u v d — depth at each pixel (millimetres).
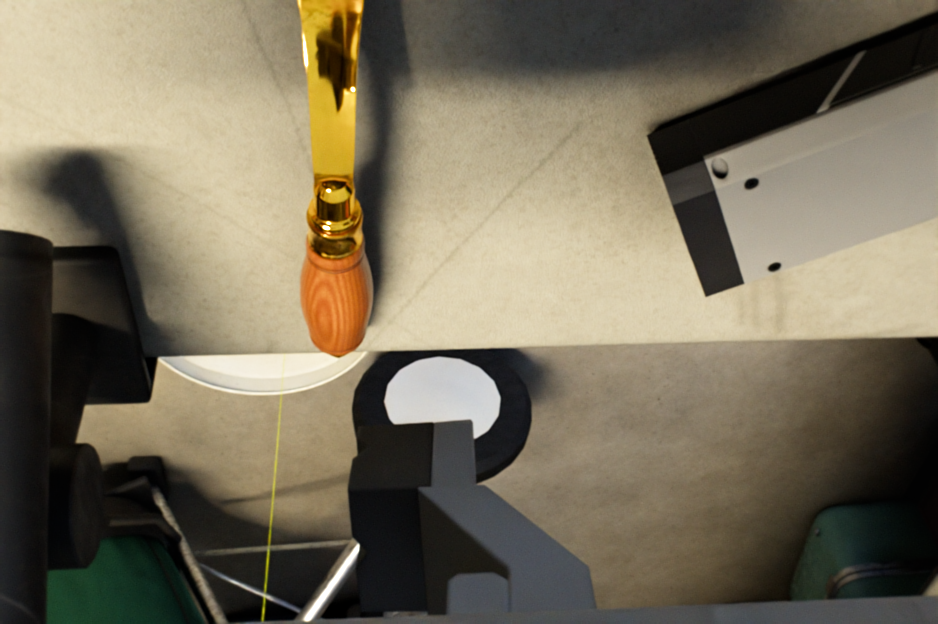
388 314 395
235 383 1144
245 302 384
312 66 289
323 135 298
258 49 310
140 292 376
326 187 304
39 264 288
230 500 1719
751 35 321
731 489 1828
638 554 1958
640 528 1893
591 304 401
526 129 339
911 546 1807
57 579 1384
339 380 1528
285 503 1739
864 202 324
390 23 308
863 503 1885
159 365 1471
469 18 309
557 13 310
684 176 317
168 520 1571
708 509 1868
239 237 361
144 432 1574
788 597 2133
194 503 1716
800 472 1809
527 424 1374
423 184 352
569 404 1617
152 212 350
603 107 336
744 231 328
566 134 342
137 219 352
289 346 403
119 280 361
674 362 1566
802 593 1982
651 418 1661
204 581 1503
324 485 1712
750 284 401
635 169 355
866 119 304
